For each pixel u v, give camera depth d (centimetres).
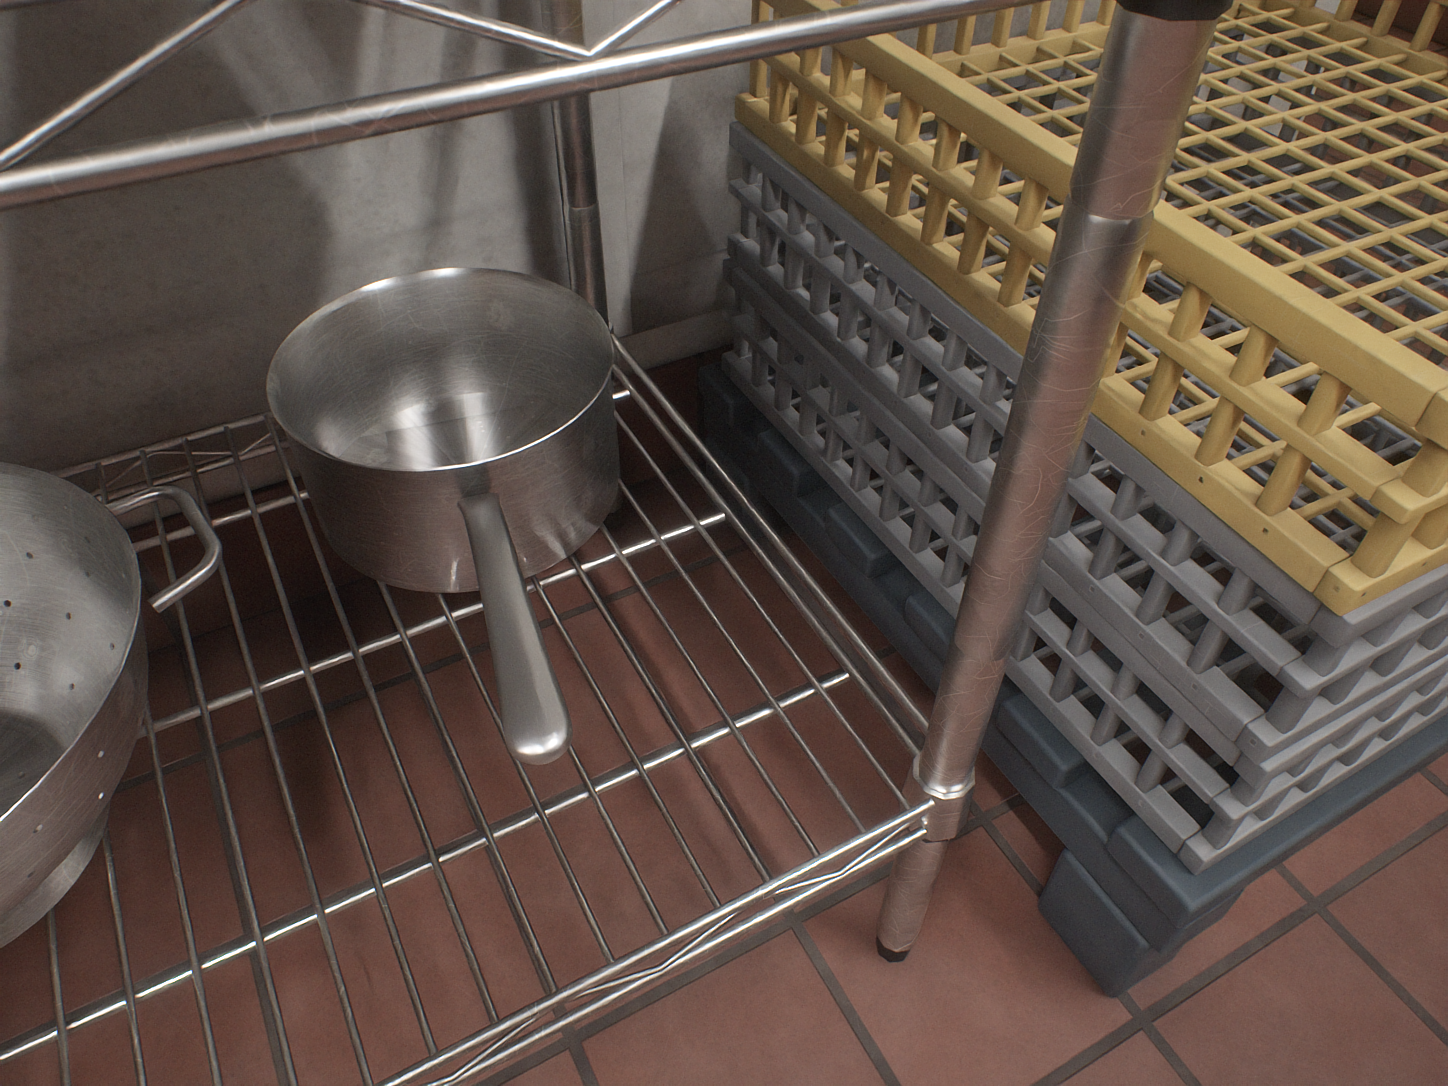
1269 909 67.9
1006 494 37.4
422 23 62.4
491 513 48.7
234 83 59.6
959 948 65.8
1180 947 63.7
